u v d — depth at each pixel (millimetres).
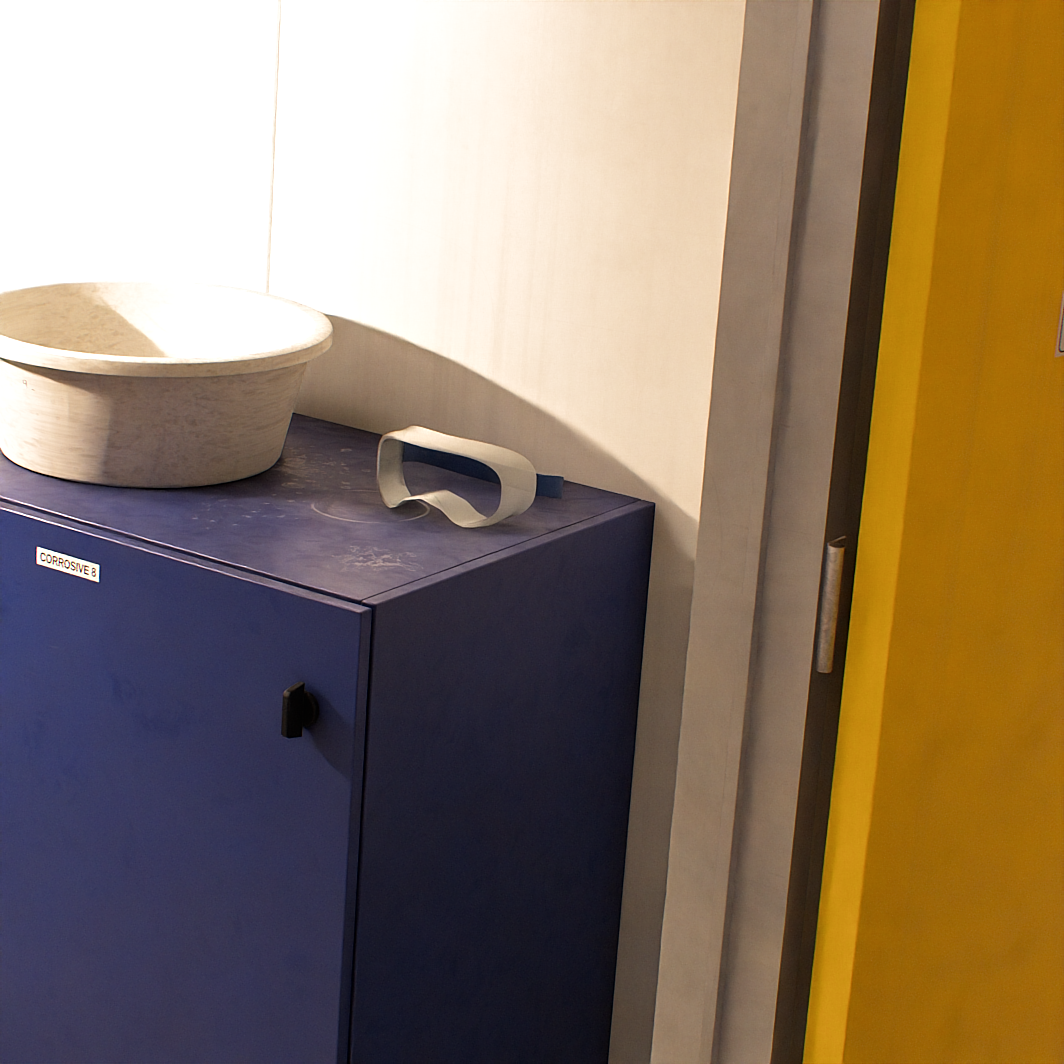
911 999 2321
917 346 2106
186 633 2553
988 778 2318
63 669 2649
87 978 2717
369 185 2920
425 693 2540
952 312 2118
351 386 2987
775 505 2196
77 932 2711
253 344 2940
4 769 2721
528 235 2823
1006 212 2134
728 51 2655
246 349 2945
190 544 2572
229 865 2582
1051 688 2352
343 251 2957
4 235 3222
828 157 2109
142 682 2596
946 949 2340
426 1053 2676
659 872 2894
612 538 2745
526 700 2682
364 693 2465
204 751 2570
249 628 2509
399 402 2956
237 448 2748
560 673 2722
